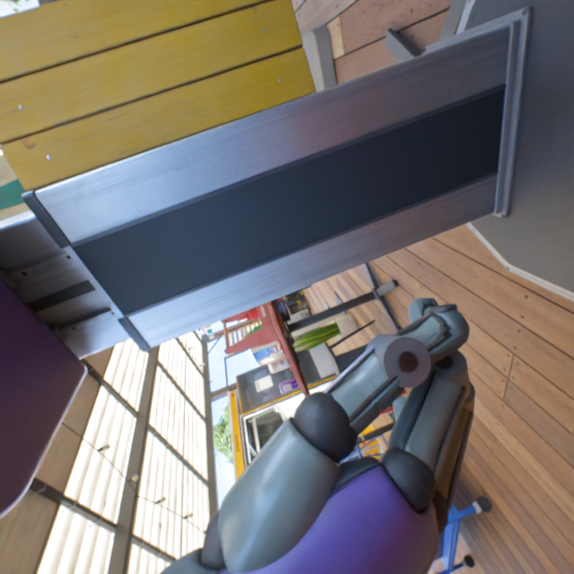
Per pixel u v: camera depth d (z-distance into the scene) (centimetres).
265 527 7.9
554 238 44.0
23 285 39.0
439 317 10.2
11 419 31.1
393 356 9.5
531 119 40.8
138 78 61.4
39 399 35.1
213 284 44.0
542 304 79.5
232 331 760.1
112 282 40.4
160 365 474.8
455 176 45.3
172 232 39.2
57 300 40.7
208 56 62.8
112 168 34.3
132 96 62.0
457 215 48.9
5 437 29.8
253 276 45.2
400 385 9.4
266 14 63.0
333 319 301.4
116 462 301.4
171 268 41.5
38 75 58.1
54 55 57.8
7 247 36.5
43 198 34.0
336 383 10.0
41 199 34.0
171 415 458.2
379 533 7.7
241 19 62.3
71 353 42.9
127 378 382.0
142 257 39.8
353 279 246.6
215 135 35.1
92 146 62.8
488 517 164.9
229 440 1231.8
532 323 85.1
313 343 290.4
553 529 111.9
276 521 7.9
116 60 59.9
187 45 61.6
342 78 137.7
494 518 158.0
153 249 39.6
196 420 539.9
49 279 39.4
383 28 98.7
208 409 580.0
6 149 60.1
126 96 61.8
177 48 61.4
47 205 34.4
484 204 49.1
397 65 36.4
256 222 41.3
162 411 431.7
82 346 45.1
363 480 8.5
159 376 469.4
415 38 87.1
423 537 8.2
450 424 9.7
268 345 319.8
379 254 48.8
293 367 155.6
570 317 73.1
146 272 40.9
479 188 47.4
